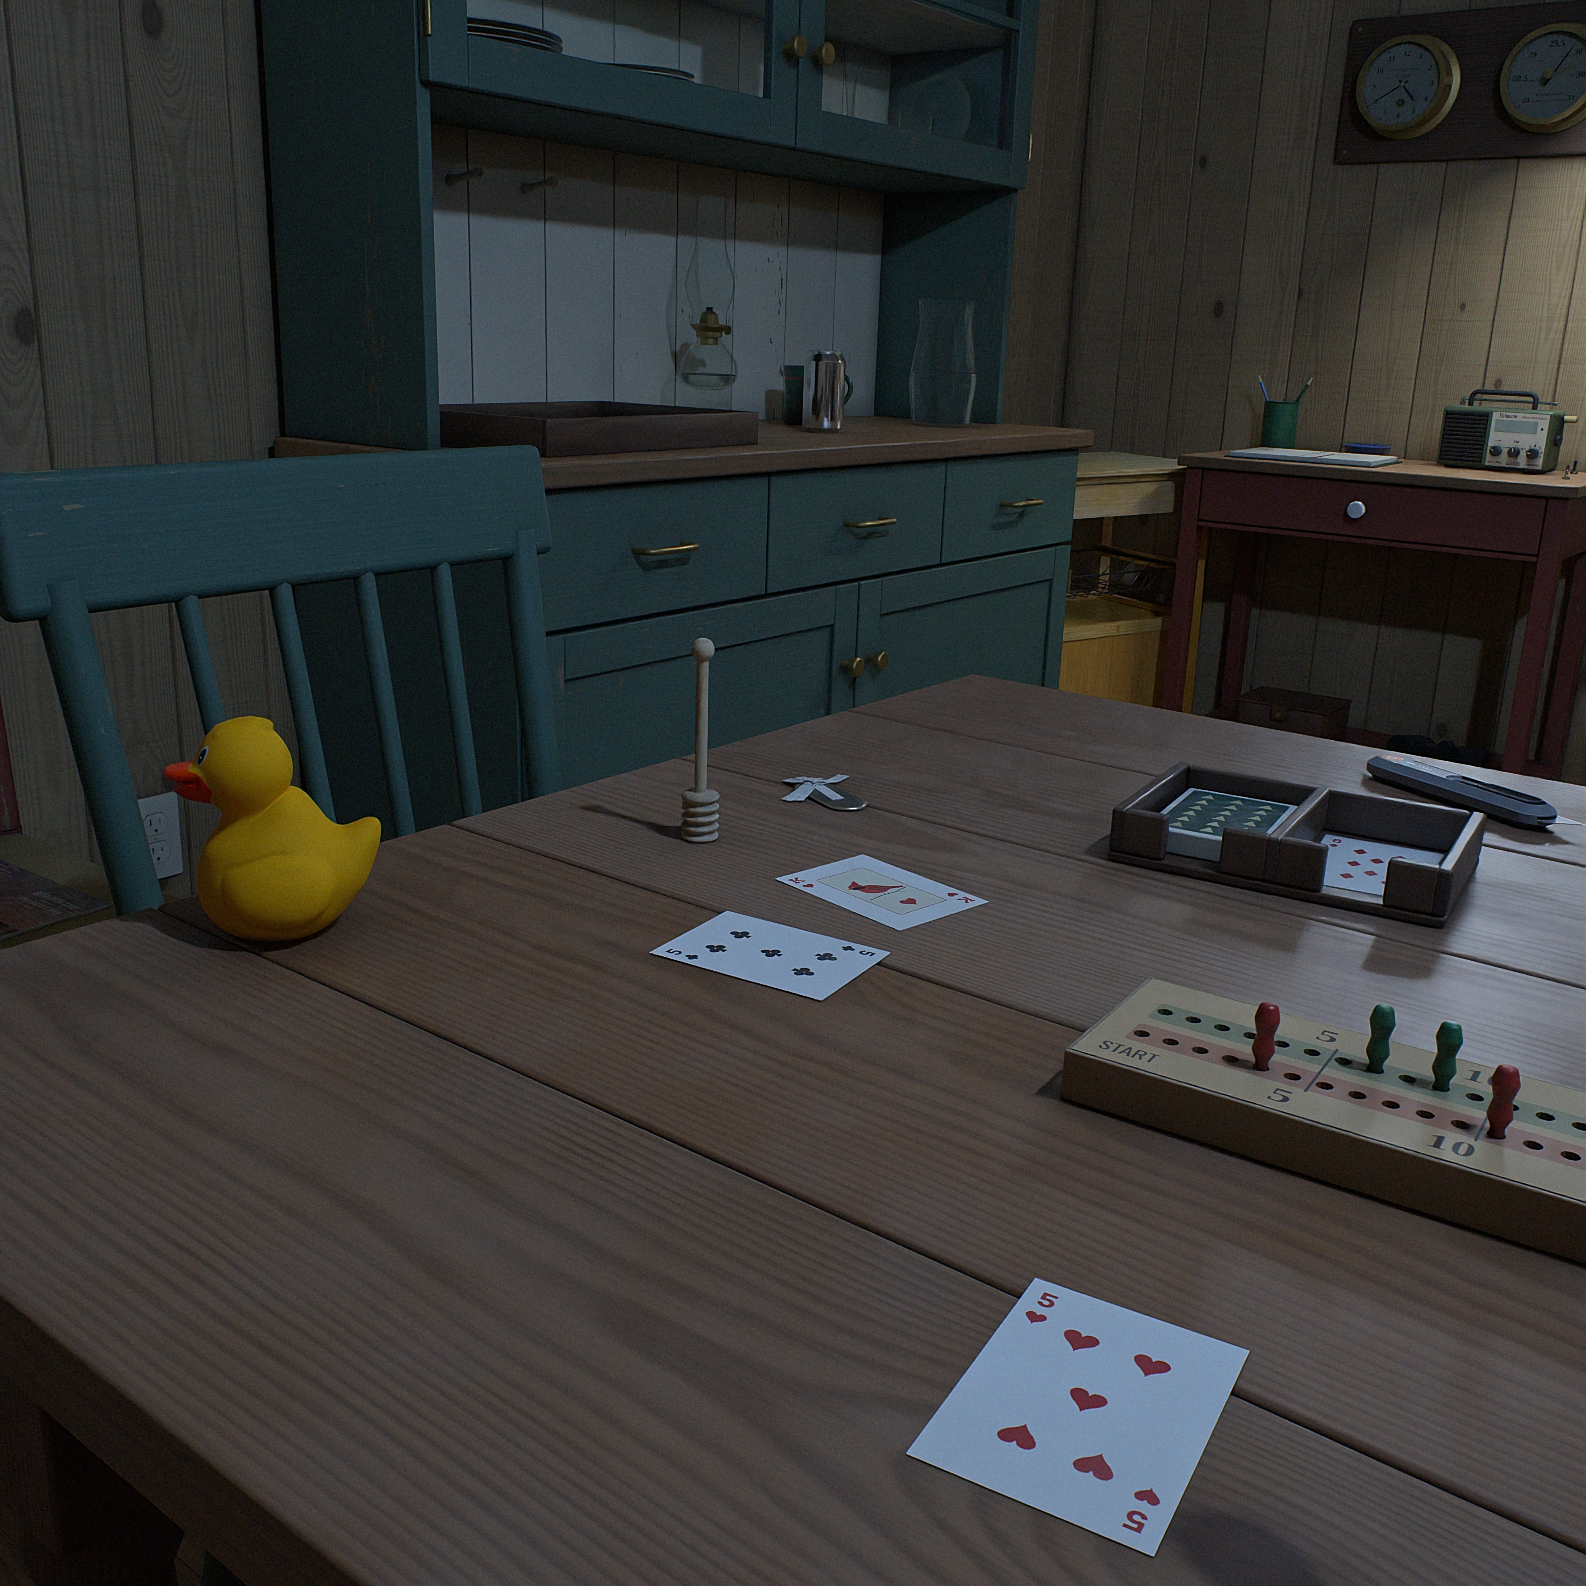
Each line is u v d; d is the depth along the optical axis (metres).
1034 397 3.587
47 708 1.876
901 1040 0.608
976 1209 0.492
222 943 0.677
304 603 2.083
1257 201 3.322
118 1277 0.442
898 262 2.939
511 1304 0.436
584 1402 0.397
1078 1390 0.408
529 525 1.194
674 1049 0.593
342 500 1.055
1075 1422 0.396
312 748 1.040
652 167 2.438
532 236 2.276
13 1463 0.591
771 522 2.142
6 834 1.722
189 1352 0.411
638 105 1.992
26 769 1.871
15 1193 0.482
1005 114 2.742
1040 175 3.416
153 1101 0.541
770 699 2.234
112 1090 0.547
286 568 1.020
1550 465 2.921
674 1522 0.359
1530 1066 0.603
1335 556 3.375
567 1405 0.396
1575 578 3.029
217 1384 0.399
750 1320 0.432
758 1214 0.484
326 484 1.045
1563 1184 0.479
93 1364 0.406
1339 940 0.725
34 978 0.636
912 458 2.356
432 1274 0.448
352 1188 0.491
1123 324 3.565
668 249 2.503
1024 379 3.535
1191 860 0.811
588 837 0.834
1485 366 3.114
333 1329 0.422
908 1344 0.425
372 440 1.923
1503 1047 0.619
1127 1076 0.547
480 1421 0.389
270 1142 0.516
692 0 2.433
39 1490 0.580
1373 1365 0.423
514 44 1.820
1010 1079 0.579
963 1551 0.353
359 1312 0.430
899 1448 0.385
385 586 1.967
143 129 1.826
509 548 1.178
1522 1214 0.480
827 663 2.328
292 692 1.033
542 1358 0.414
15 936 1.449
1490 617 3.204
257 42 1.915
